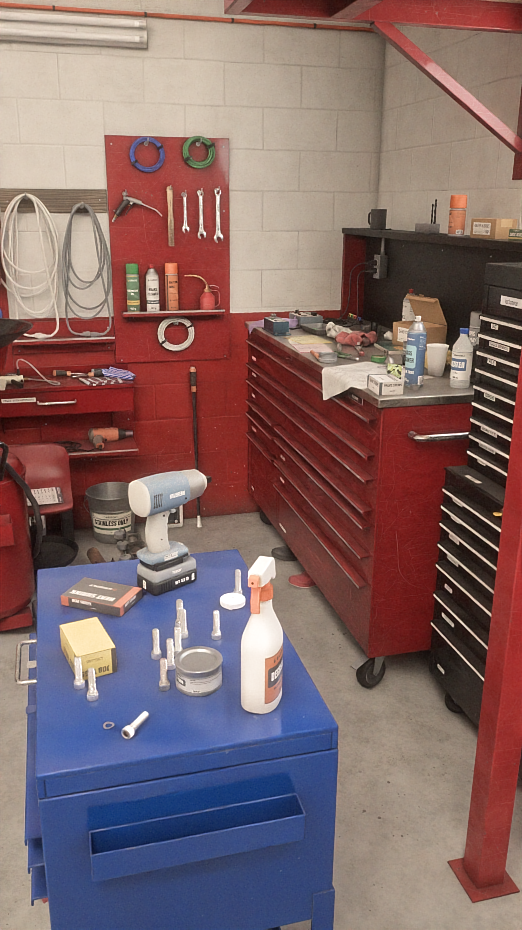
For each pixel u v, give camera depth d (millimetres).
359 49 4018
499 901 2069
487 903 2063
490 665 1941
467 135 3345
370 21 2693
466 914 2031
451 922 2008
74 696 1319
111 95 3792
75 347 4096
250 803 1248
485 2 2760
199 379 4337
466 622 2497
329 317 4418
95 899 1232
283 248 4232
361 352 3247
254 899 1317
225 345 4297
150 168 3896
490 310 2398
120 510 4156
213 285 4126
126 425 4293
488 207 3230
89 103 3778
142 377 4252
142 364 4231
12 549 3146
